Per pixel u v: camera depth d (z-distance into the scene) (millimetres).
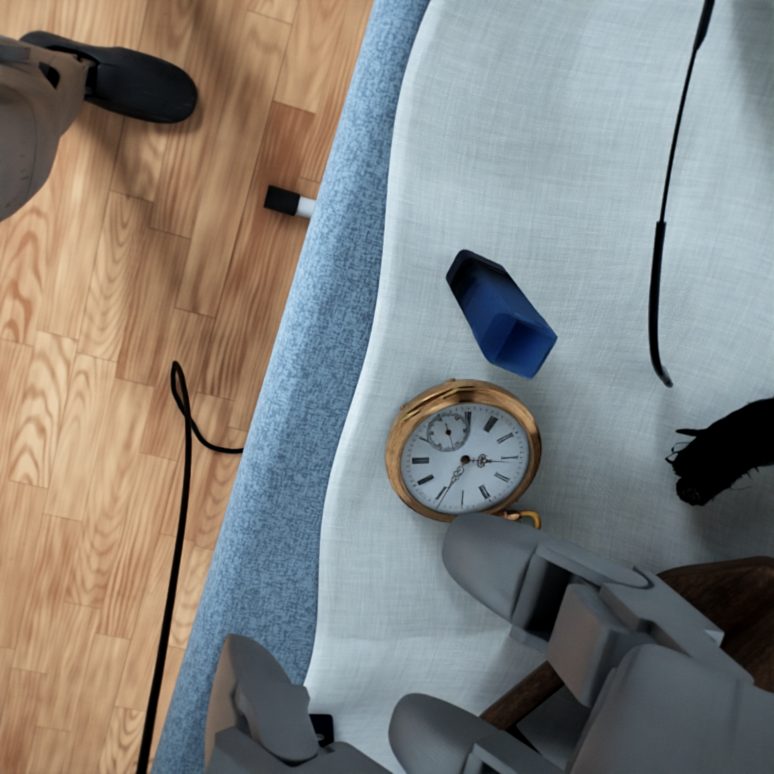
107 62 1005
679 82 253
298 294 275
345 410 285
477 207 262
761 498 310
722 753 141
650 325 252
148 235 1133
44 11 1022
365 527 301
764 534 317
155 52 1049
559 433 294
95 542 1301
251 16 1042
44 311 1160
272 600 312
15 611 1336
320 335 275
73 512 1279
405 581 311
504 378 285
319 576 308
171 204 1120
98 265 1142
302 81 1075
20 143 531
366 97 250
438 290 270
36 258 1132
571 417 292
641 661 166
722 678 164
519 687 314
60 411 1216
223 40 1050
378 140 253
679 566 318
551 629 234
